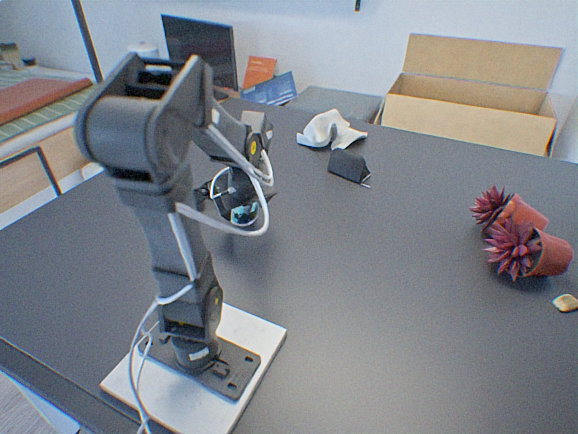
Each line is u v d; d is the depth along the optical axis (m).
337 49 1.906
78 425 1.160
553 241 0.690
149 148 0.310
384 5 1.708
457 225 0.864
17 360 0.586
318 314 0.660
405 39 1.753
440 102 1.490
